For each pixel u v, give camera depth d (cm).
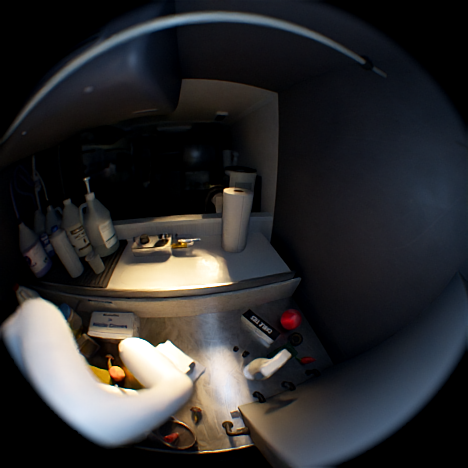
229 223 59.1
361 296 30.3
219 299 49.4
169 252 59.6
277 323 51.5
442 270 7.4
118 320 36.1
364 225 28.9
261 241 77.4
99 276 39.2
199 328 47.2
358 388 6.9
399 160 14.6
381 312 22.5
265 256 66.6
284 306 59.1
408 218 16.1
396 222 19.4
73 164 35.8
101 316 34.4
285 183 62.6
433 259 10.0
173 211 334.6
